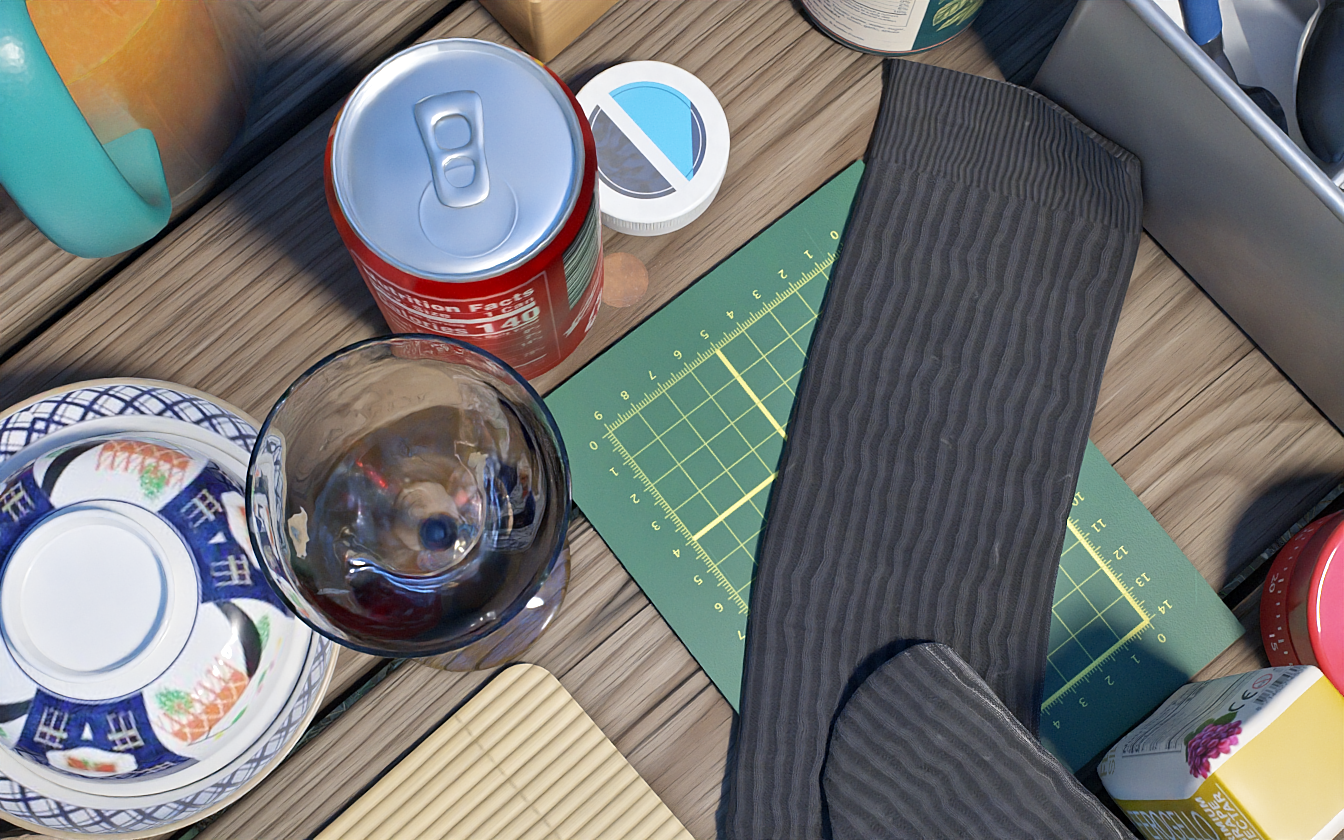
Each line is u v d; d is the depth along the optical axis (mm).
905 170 577
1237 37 589
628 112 566
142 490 488
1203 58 480
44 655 476
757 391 567
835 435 560
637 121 566
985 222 575
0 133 392
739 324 570
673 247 578
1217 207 530
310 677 505
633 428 564
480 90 466
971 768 527
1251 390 573
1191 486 567
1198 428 571
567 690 553
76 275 575
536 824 542
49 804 497
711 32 590
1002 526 556
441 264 458
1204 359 574
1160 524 565
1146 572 559
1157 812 501
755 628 551
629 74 568
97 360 568
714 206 580
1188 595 558
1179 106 506
